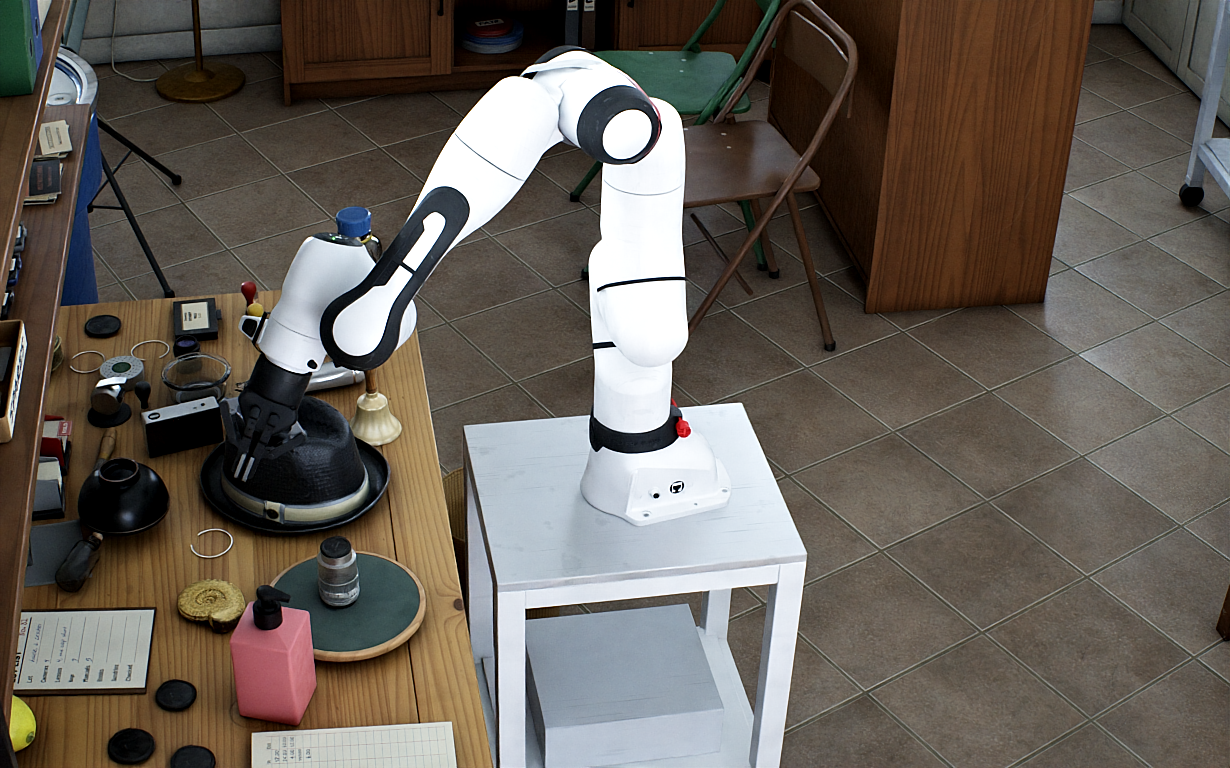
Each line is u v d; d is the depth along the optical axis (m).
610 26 5.471
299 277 2.315
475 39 5.462
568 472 2.759
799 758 3.211
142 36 5.561
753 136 4.257
